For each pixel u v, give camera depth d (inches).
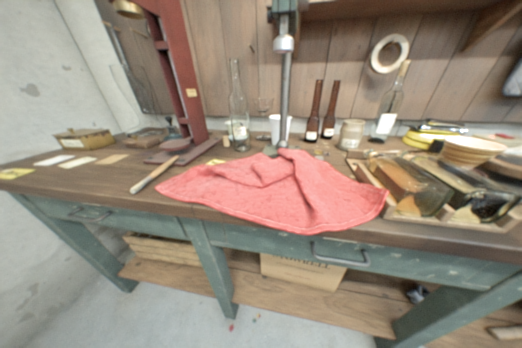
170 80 19.27
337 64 23.77
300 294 27.57
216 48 25.52
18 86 24.69
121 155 21.17
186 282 29.41
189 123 21.05
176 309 31.81
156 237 37.02
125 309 31.87
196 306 32.22
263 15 22.38
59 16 28.17
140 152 22.20
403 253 12.38
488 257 9.36
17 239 25.78
